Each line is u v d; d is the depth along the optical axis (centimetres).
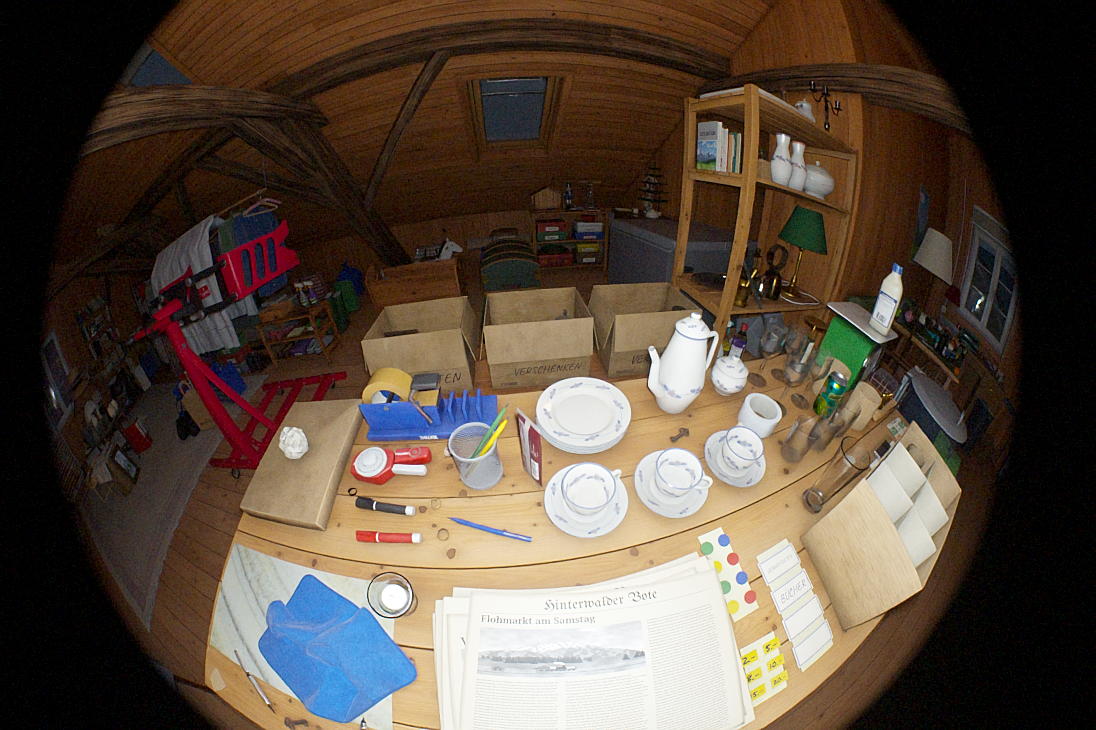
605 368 123.3
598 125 225.1
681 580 29.7
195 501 88.2
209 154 109.6
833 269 95.8
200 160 105.8
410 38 104.8
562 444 52.6
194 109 38.2
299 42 74.1
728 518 38.4
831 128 70.1
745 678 13.9
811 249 92.2
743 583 28.0
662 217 272.3
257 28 43.7
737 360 59.8
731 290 94.9
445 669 21.2
